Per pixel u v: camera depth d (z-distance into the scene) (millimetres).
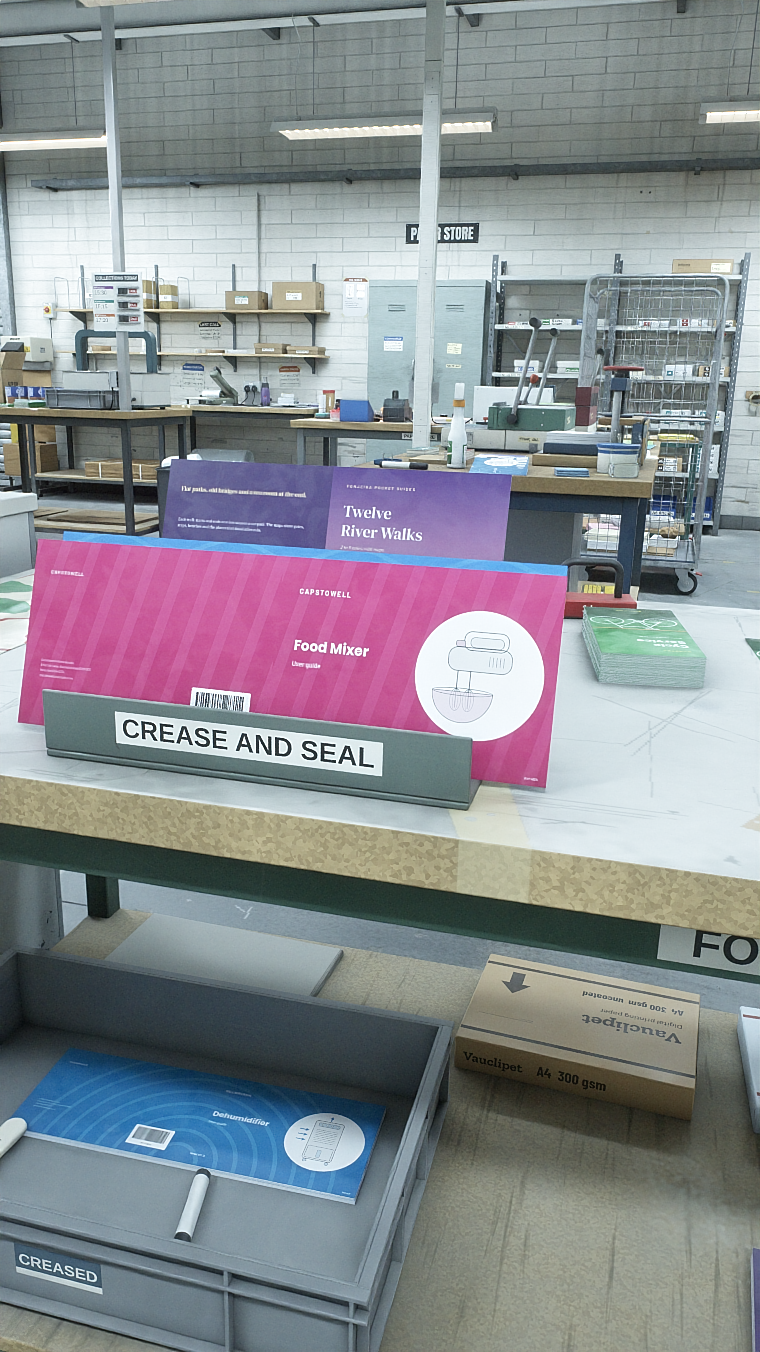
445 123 6660
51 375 9332
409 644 728
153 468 8577
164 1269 892
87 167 8718
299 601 751
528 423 3406
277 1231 1039
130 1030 1320
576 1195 1110
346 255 8331
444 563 767
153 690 777
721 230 7550
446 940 2026
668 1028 1326
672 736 828
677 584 5455
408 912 697
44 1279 947
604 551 5555
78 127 7405
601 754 784
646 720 866
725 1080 1301
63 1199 1073
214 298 8726
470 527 804
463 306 7722
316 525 837
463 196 7969
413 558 773
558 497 2601
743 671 1024
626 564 2598
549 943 674
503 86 7685
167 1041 1309
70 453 9360
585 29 7438
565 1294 989
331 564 746
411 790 679
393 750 675
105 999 1317
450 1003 1448
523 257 7970
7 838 775
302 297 8270
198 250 8651
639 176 7600
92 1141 1144
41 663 802
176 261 8729
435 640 724
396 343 7931
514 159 7799
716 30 7221
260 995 1253
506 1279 1004
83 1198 1075
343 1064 1249
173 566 778
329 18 6771
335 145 8124
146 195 8645
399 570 733
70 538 847
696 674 962
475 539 803
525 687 706
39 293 9148
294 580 753
